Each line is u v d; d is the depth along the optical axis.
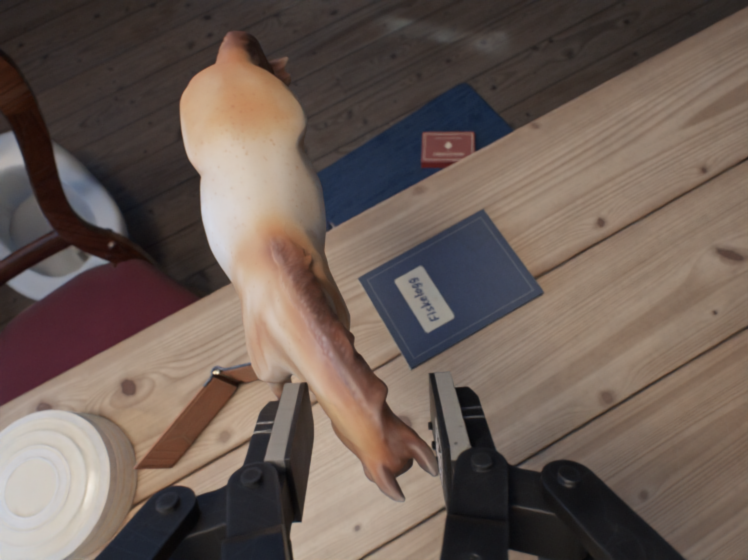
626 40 1.491
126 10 1.721
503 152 0.551
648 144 0.538
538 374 0.470
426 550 0.430
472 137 0.886
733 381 0.452
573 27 1.524
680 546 0.414
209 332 0.514
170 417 0.488
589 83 1.453
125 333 0.804
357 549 0.436
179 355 0.508
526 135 0.555
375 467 0.146
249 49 0.224
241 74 0.202
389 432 0.145
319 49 1.587
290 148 0.195
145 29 1.684
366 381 0.146
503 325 0.488
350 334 0.157
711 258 0.491
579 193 0.527
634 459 0.439
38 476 0.428
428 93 1.493
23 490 0.426
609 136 0.545
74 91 1.623
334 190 0.899
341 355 0.149
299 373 0.169
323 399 0.151
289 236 0.184
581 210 0.520
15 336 0.828
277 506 0.113
